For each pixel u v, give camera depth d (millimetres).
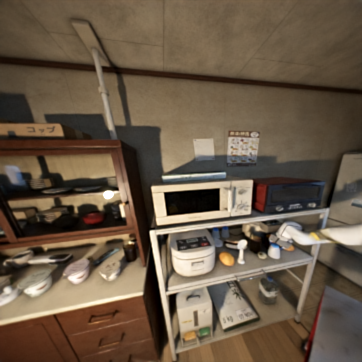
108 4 414
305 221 1285
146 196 906
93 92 698
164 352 781
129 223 626
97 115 728
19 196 578
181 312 655
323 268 1341
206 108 829
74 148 497
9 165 700
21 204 759
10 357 524
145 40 537
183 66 687
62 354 574
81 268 610
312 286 1154
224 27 497
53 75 649
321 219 675
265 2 424
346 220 1135
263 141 968
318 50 618
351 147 1148
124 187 577
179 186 491
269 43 572
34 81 642
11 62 600
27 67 624
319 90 944
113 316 541
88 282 617
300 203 629
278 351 768
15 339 506
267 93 879
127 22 467
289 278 1241
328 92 965
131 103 744
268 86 868
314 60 679
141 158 833
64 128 519
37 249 845
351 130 1098
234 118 881
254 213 626
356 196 1057
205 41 551
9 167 702
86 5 414
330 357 394
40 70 636
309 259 722
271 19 475
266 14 459
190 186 500
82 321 547
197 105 815
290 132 991
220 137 897
